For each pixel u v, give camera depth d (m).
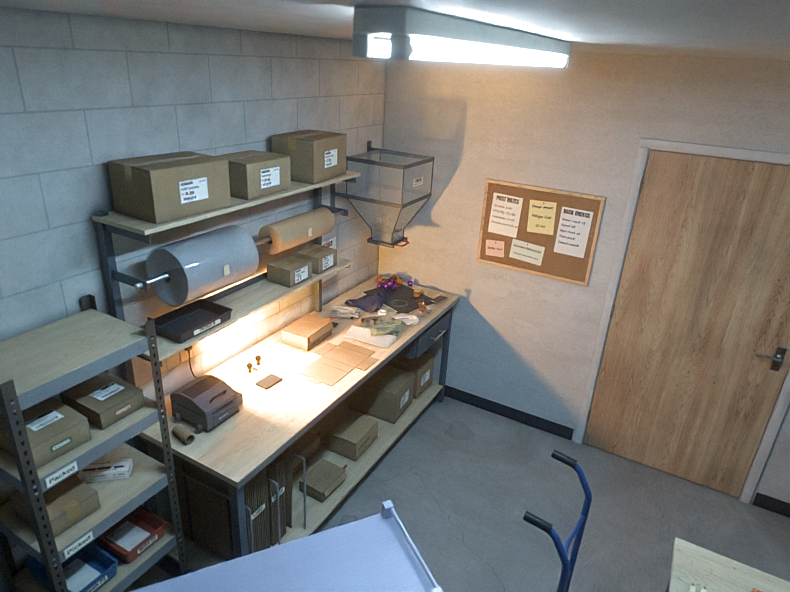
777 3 0.635
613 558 2.968
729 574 1.897
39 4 1.475
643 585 2.822
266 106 2.779
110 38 2.001
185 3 1.147
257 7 1.145
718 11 0.749
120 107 2.097
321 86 3.125
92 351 1.866
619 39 1.589
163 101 2.254
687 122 2.925
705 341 3.233
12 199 1.839
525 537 3.068
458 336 4.083
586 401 3.719
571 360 3.693
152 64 2.172
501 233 3.640
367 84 3.527
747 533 3.179
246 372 2.848
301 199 3.207
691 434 3.450
